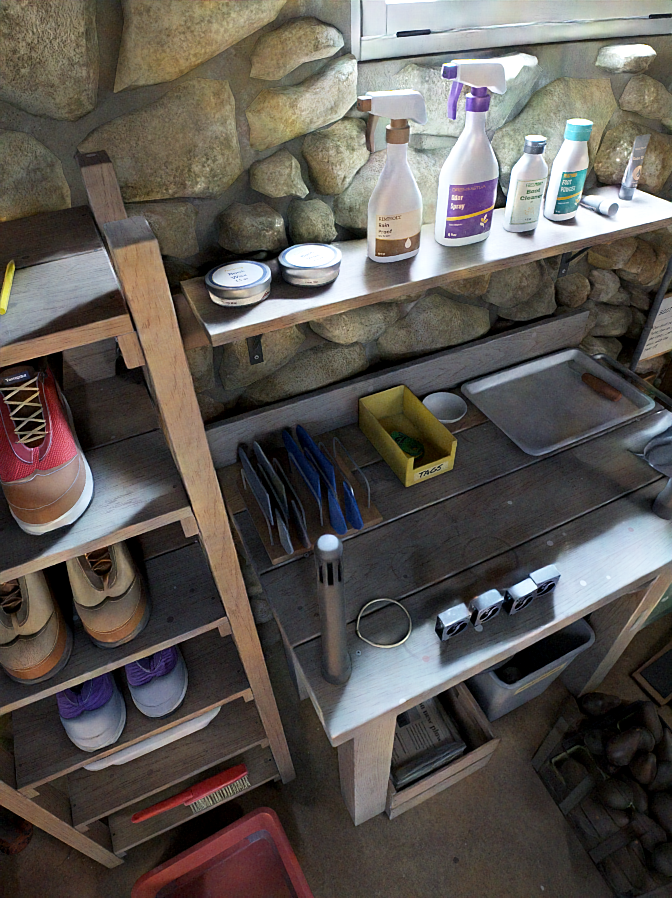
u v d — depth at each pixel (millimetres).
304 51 738
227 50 742
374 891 1267
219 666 1053
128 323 494
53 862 1323
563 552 906
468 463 1063
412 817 1378
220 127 766
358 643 805
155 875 1208
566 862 1290
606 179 1155
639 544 911
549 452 1077
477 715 1376
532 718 1544
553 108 970
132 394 831
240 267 773
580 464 1050
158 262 472
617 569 878
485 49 905
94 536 636
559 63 963
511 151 997
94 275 548
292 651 802
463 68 704
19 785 905
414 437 1116
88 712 921
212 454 1046
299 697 1601
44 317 491
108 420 789
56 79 643
